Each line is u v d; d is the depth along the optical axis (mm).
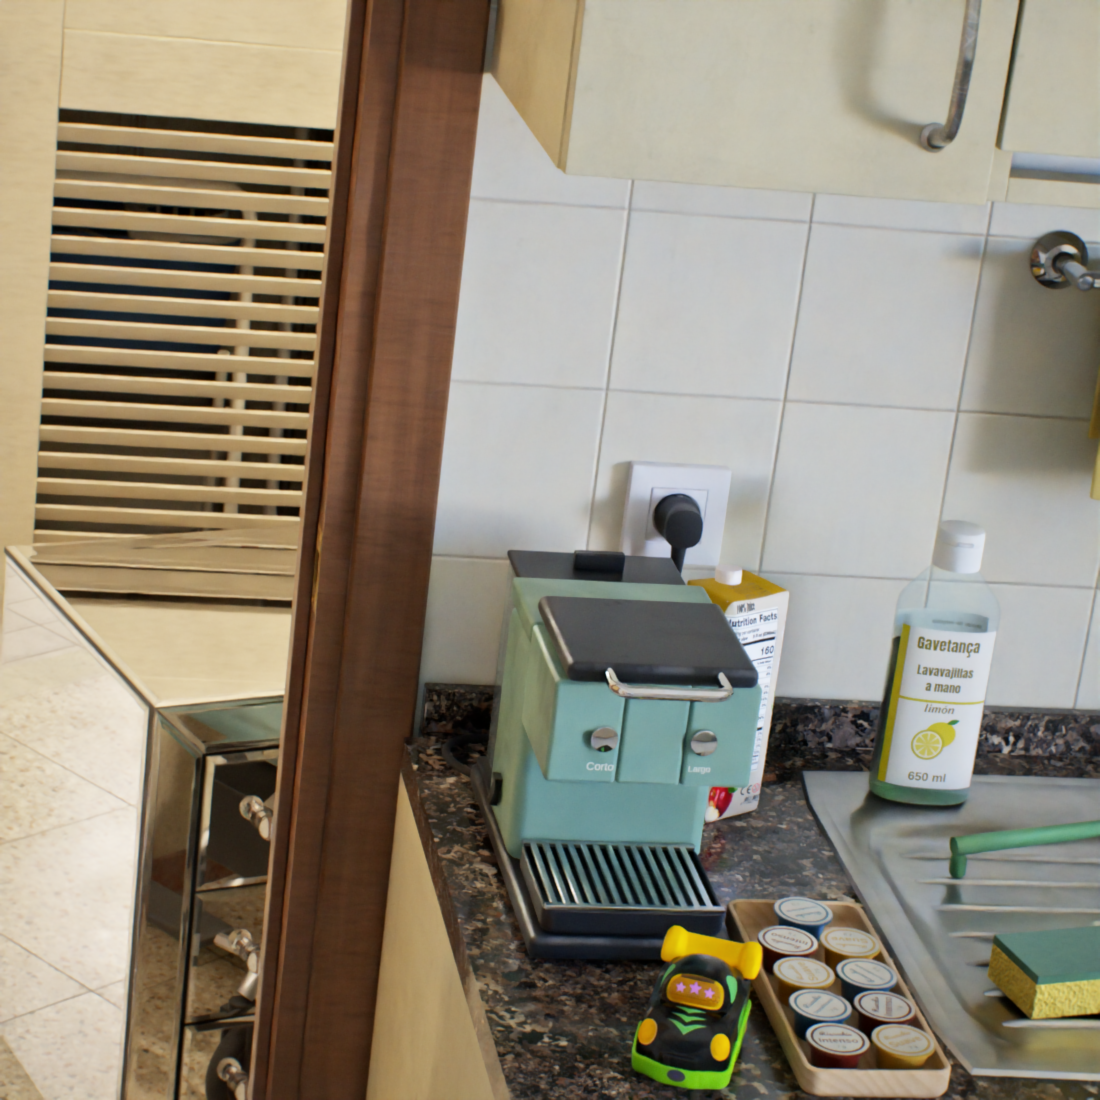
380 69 2331
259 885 3358
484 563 2495
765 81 2045
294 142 4263
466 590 2501
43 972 3590
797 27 2035
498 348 2431
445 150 2352
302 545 2499
